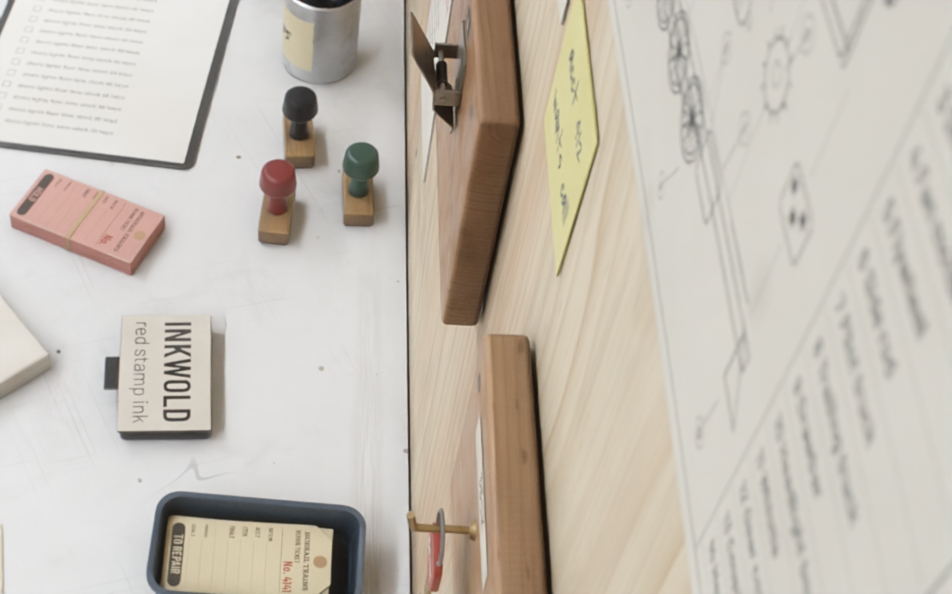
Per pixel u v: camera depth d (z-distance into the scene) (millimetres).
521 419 547
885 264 227
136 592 1036
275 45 1401
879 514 224
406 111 1375
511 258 648
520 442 541
